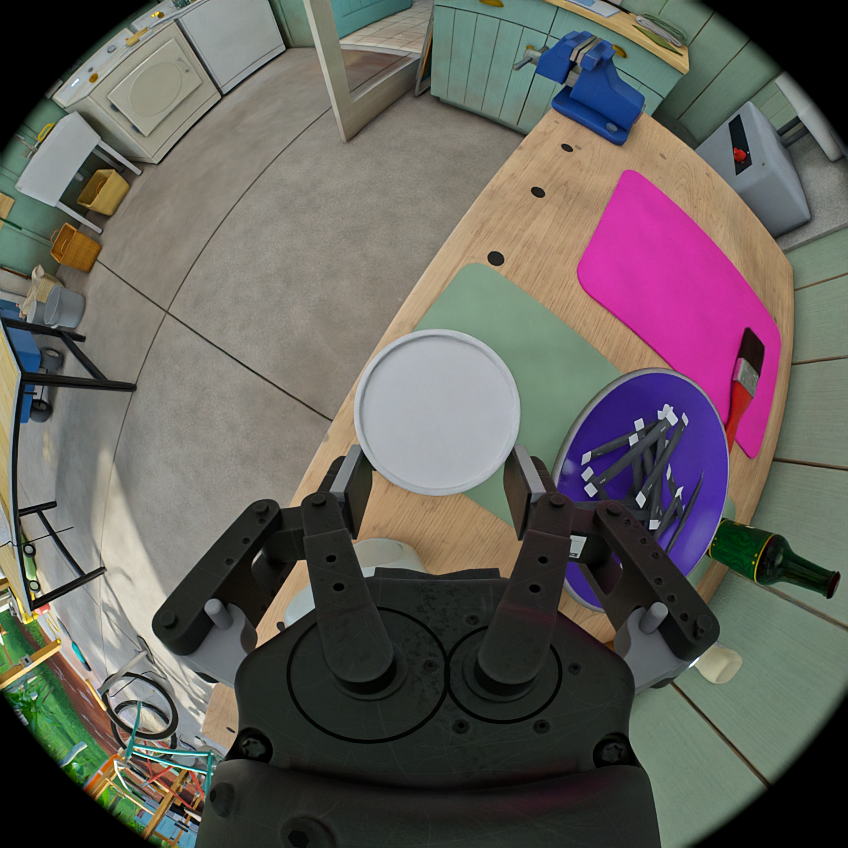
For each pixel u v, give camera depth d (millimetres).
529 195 304
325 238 1185
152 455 1188
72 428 1170
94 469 1179
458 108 1178
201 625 54
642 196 302
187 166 1153
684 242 304
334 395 1199
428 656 52
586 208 305
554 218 305
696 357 307
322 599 58
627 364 309
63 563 1180
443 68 870
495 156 1189
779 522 261
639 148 304
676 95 627
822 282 229
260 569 92
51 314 963
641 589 63
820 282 235
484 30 572
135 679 1080
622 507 89
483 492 307
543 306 305
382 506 308
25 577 489
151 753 1012
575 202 305
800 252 285
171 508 1194
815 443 232
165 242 1165
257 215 1175
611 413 264
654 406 267
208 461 1194
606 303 304
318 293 1190
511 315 304
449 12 510
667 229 304
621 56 425
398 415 129
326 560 69
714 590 320
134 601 1198
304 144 1169
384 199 1186
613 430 280
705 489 261
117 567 1192
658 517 246
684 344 306
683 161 306
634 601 65
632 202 302
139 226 1155
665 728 225
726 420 310
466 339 126
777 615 185
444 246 304
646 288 304
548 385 306
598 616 315
